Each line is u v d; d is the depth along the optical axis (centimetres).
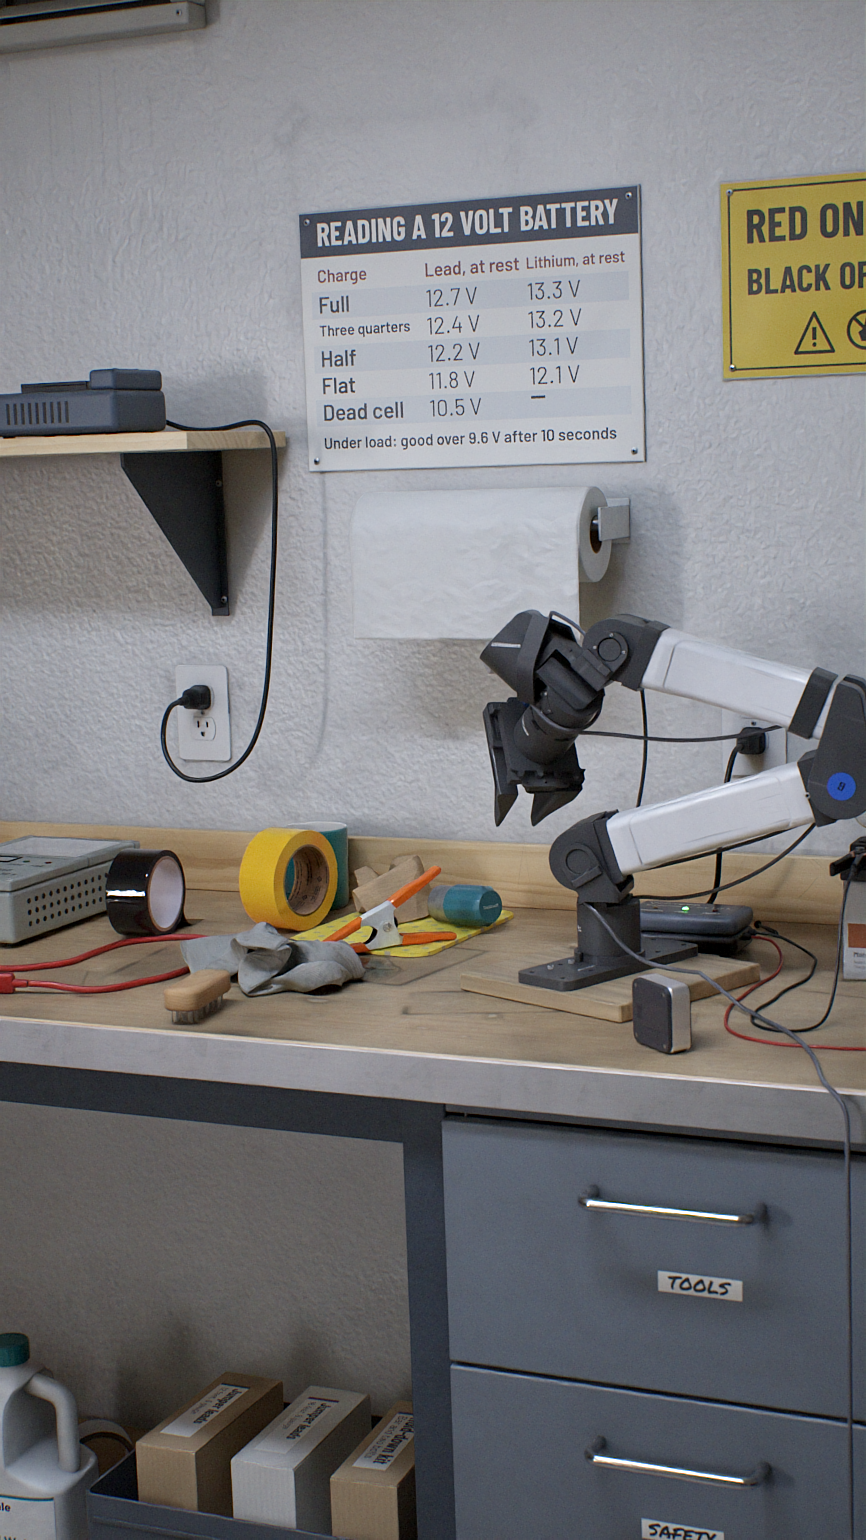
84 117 269.6
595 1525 198.4
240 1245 283.5
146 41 264.7
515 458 252.6
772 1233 187.5
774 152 236.2
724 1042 197.3
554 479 251.5
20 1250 298.0
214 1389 253.5
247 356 265.2
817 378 237.7
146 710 277.9
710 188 239.6
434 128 251.4
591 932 216.2
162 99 264.9
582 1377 196.8
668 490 246.2
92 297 272.7
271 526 267.1
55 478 278.5
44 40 265.4
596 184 244.7
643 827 213.5
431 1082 197.1
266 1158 280.0
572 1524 199.3
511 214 248.7
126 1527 237.2
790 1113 183.8
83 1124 290.8
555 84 244.9
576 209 245.5
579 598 252.3
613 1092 190.1
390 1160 272.8
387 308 256.4
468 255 251.5
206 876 275.3
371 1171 274.1
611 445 247.8
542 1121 218.5
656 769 251.5
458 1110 200.1
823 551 240.1
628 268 244.1
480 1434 201.8
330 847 252.8
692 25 237.9
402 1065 198.1
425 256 253.6
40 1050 214.0
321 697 267.6
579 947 218.0
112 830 280.0
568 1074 191.6
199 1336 288.1
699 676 210.1
